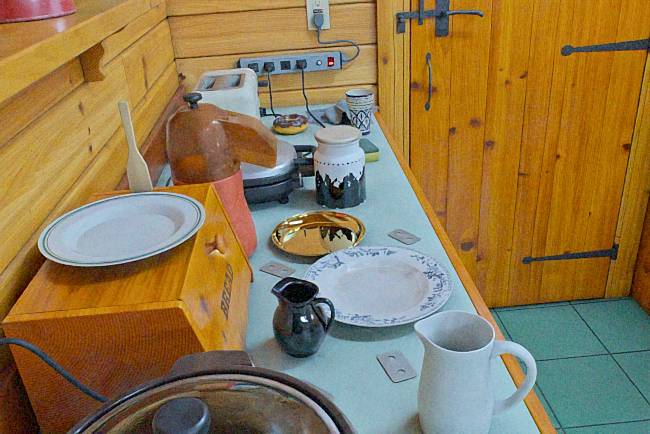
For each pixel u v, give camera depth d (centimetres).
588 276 237.2
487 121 205.5
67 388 66.6
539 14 190.7
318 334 80.2
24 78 42.1
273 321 81.4
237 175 101.1
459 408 63.1
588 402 192.4
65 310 63.7
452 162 211.3
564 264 233.9
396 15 187.8
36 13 58.7
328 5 186.5
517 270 233.6
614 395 194.5
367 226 117.2
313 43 191.7
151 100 154.1
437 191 215.9
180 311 63.2
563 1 189.5
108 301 64.6
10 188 74.8
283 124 170.7
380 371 79.0
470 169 213.0
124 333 63.9
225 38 189.1
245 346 81.9
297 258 107.5
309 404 48.4
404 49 192.6
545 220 224.5
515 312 238.3
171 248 74.7
